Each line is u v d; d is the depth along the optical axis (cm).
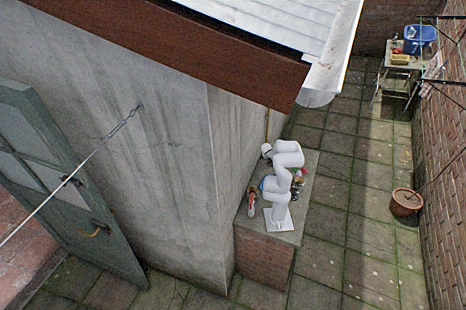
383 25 480.9
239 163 181.0
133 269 229.9
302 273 263.7
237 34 74.2
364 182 331.3
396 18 469.7
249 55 72.6
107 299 255.7
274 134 303.4
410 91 439.8
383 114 411.6
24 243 295.1
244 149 185.2
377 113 413.6
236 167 175.8
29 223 309.7
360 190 323.8
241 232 211.2
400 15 465.6
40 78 135.0
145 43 82.0
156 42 80.3
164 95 113.9
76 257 282.0
